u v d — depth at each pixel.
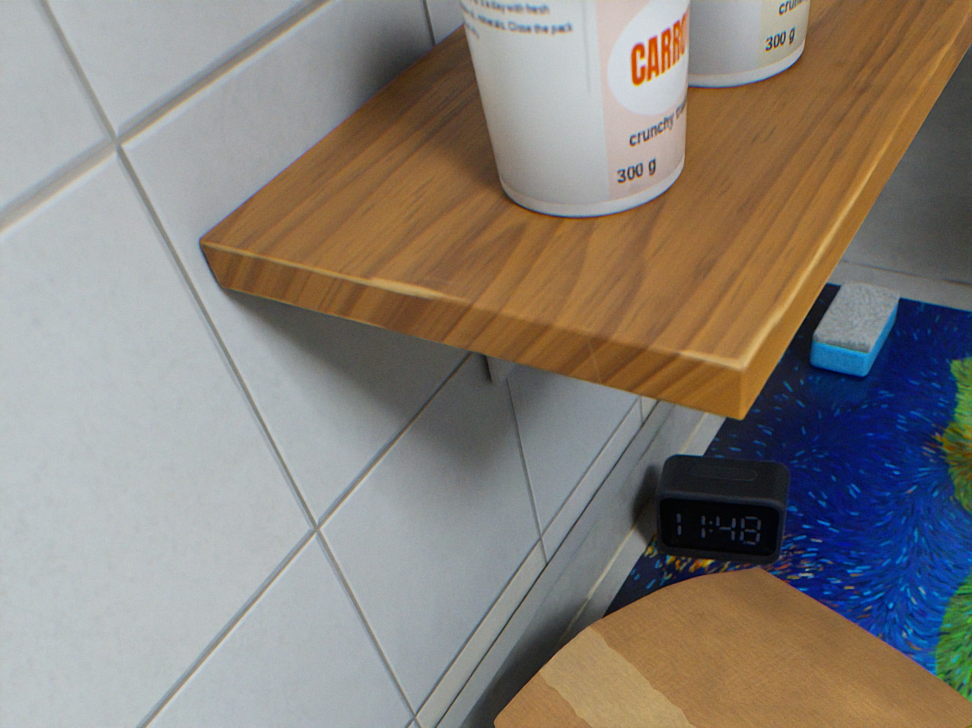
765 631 0.615
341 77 0.404
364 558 0.542
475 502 0.637
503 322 0.321
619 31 0.293
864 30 0.412
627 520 0.866
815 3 0.431
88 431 0.353
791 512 0.878
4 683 0.358
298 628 0.509
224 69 0.352
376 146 0.391
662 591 0.636
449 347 0.546
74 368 0.339
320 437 0.472
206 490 0.416
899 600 0.809
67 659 0.380
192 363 0.385
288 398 0.442
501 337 0.327
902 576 0.823
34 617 0.359
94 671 0.394
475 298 0.323
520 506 0.700
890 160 0.370
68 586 0.368
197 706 0.458
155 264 0.354
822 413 0.951
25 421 0.329
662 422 0.860
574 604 0.818
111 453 0.365
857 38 0.408
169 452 0.390
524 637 0.744
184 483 0.403
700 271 0.320
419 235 0.349
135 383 0.364
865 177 0.345
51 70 0.297
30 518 0.344
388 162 0.382
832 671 0.591
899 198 1.161
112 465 0.368
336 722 0.575
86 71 0.307
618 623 0.610
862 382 0.973
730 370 0.292
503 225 0.347
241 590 0.458
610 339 0.305
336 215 0.362
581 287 0.321
